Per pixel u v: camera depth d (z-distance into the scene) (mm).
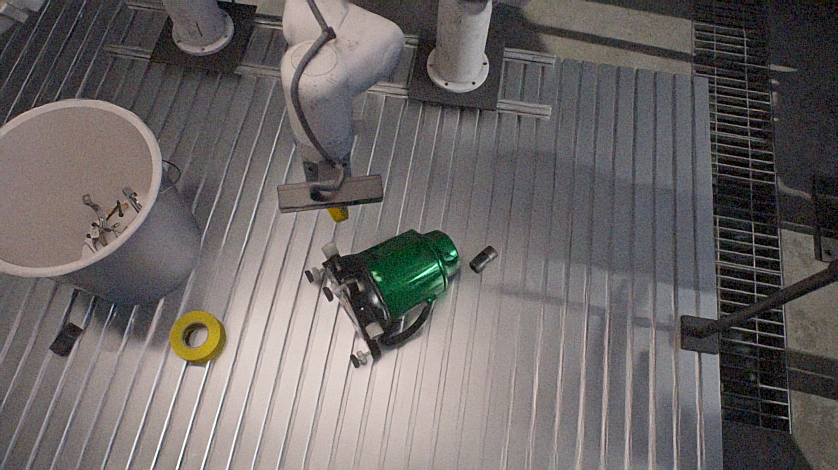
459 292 1003
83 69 1176
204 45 1156
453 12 960
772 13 2220
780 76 2104
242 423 927
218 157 1101
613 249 1038
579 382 946
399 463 895
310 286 1004
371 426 916
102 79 1167
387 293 874
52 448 897
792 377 1685
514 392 939
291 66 586
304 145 668
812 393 1668
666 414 928
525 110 1127
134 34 1212
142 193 1057
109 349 958
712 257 1033
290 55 593
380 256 910
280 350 960
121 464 890
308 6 629
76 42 1203
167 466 889
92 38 1207
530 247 1037
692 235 1050
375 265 882
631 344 977
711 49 2257
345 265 880
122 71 1175
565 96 1164
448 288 1005
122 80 1168
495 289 1006
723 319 883
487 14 984
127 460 892
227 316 994
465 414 924
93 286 845
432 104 1153
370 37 613
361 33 615
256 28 1231
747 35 2200
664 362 960
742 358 1786
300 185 664
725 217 1883
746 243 1848
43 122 843
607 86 1175
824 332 1738
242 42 1174
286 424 915
